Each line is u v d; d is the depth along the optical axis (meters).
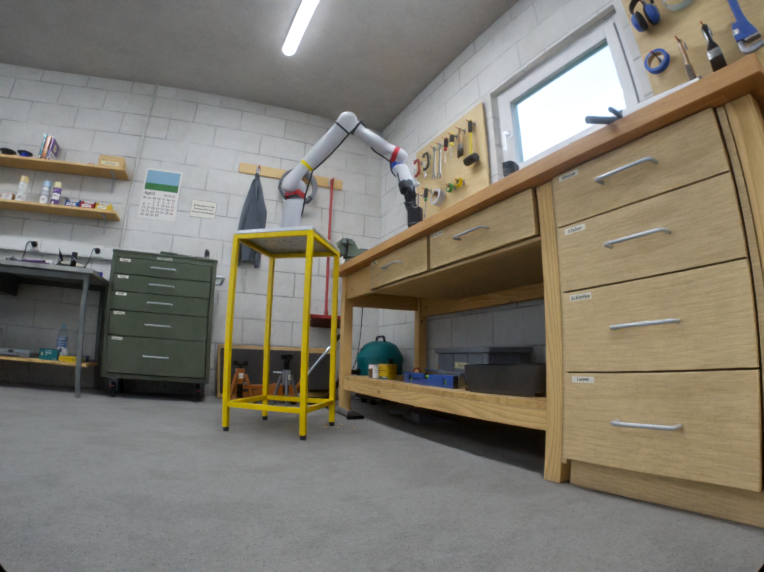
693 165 0.712
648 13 1.270
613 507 0.748
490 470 1.147
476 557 0.598
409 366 3.018
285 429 1.772
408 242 1.825
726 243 0.642
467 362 1.801
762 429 0.591
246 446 1.385
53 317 2.403
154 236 2.843
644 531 0.604
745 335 0.592
